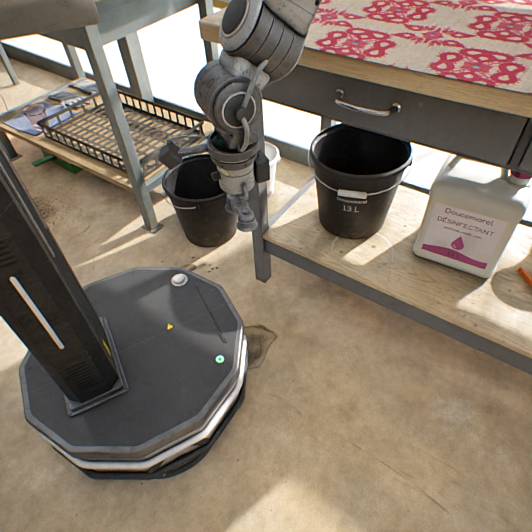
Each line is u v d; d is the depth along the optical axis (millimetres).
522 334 1137
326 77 936
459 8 950
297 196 1585
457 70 756
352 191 1214
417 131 894
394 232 1414
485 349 1188
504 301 1211
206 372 1077
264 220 1402
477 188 1115
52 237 896
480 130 824
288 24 484
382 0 1007
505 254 1331
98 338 968
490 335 1138
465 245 1221
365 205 1270
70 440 976
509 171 1158
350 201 1262
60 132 1858
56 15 503
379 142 1384
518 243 1361
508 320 1168
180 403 1024
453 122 843
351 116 958
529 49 797
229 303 1224
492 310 1191
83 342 894
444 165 1198
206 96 511
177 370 1084
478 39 838
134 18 1429
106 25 1359
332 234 1418
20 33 512
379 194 1245
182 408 1016
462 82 737
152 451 981
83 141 1938
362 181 1184
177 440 1033
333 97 955
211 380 1062
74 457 980
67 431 990
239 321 1180
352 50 832
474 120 819
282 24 482
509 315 1179
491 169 1167
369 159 1433
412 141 929
